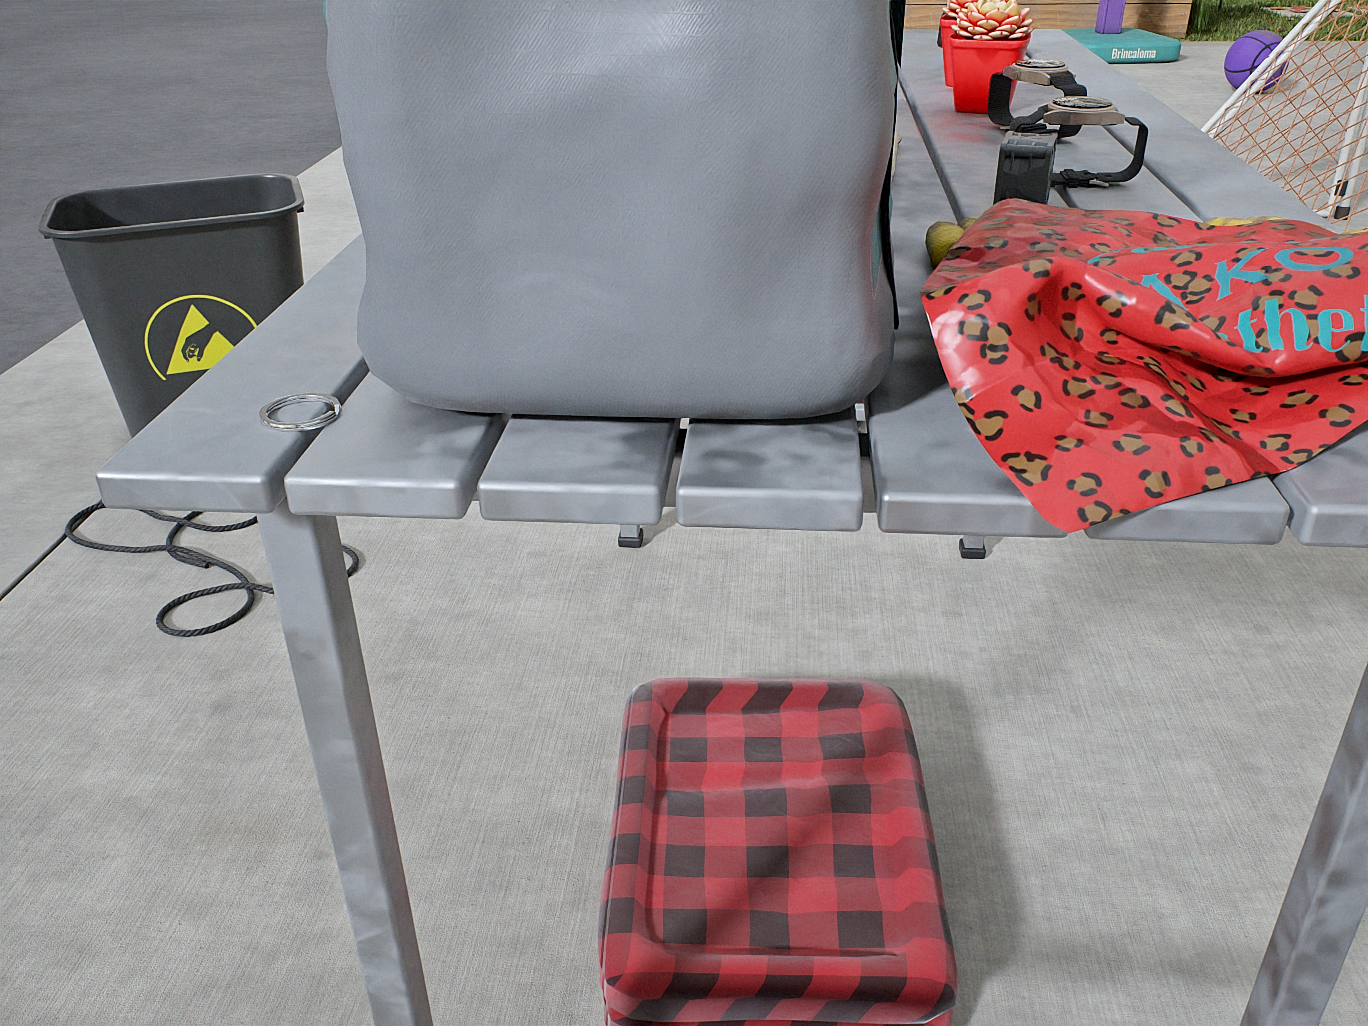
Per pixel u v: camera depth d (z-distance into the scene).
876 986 0.876
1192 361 0.453
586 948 1.026
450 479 0.398
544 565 1.572
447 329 0.404
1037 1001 0.973
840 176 0.366
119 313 1.736
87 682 1.365
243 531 1.662
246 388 0.467
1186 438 0.390
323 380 0.473
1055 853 1.115
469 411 0.427
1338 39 5.451
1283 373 0.418
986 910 1.056
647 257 0.381
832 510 0.389
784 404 0.408
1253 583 1.511
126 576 1.563
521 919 1.055
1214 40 5.476
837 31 0.343
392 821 0.590
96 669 1.386
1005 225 0.549
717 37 0.344
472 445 0.420
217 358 1.822
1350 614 1.448
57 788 1.211
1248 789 1.186
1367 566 1.542
